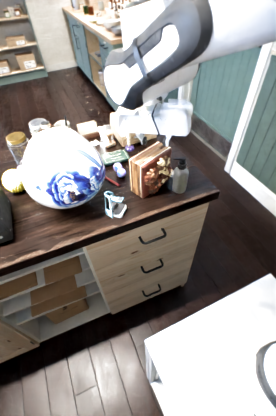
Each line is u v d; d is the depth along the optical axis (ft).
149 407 3.777
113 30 7.745
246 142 6.309
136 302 4.485
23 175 2.177
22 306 3.197
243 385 1.552
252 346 1.839
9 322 3.287
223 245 5.683
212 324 1.961
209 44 0.813
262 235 5.804
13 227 2.506
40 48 13.882
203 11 0.747
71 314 4.358
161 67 0.975
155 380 3.606
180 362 1.798
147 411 3.746
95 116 10.476
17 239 2.396
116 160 3.085
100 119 10.263
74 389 3.991
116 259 3.054
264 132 5.671
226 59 6.510
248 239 5.752
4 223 2.217
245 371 1.592
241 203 6.541
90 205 2.652
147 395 3.879
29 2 12.355
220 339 1.885
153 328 4.550
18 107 11.591
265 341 1.856
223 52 0.849
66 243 2.326
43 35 13.514
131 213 2.536
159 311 4.753
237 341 1.868
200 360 1.799
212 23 0.761
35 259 2.283
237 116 6.811
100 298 4.644
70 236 2.381
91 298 4.655
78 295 3.604
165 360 1.812
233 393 1.642
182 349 1.854
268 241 5.681
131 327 4.586
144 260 3.376
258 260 5.365
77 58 13.900
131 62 1.101
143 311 4.772
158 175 2.599
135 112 1.909
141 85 1.147
